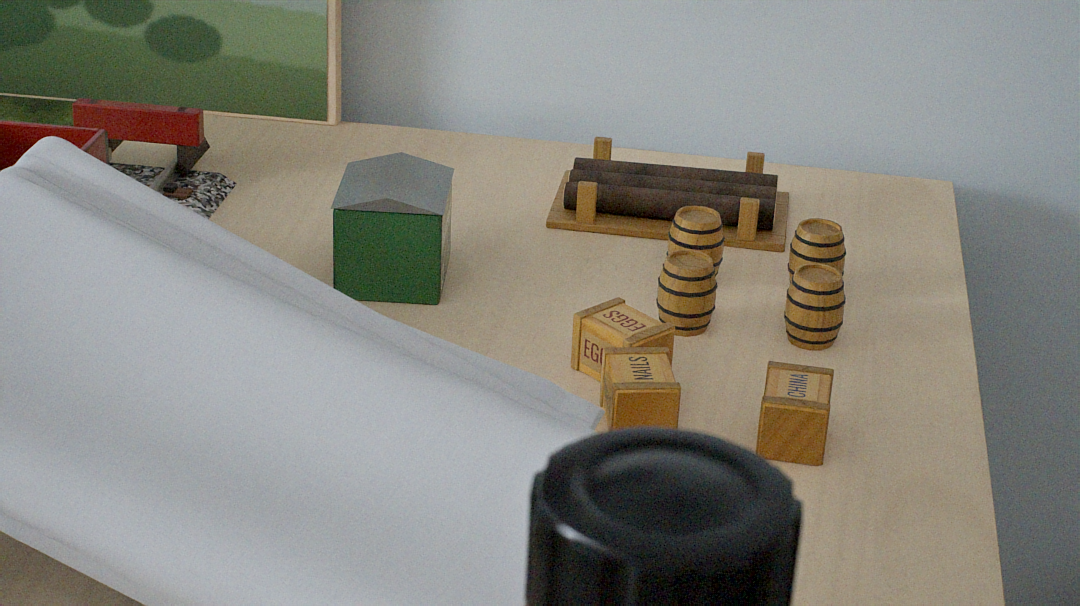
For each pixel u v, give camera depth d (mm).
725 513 208
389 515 469
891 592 566
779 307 742
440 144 885
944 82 873
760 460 219
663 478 212
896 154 893
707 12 876
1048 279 910
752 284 760
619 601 204
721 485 212
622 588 203
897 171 897
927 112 881
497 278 754
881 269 780
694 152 909
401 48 907
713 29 879
